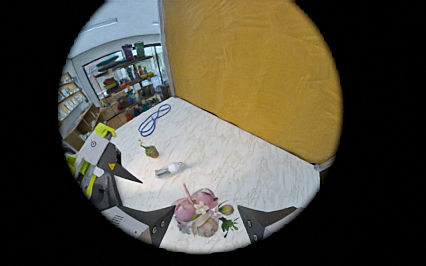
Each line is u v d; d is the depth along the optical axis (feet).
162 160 1.005
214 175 0.838
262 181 0.646
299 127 0.633
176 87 2.356
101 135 0.203
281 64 0.552
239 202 0.516
